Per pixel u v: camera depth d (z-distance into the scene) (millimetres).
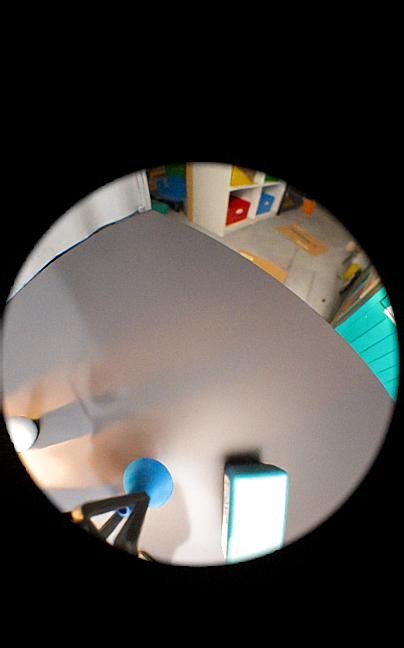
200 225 1590
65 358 259
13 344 271
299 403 235
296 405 234
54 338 273
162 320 282
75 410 230
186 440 219
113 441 217
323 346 267
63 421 223
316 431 220
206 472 205
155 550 163
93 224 380
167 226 386
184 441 219
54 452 206
